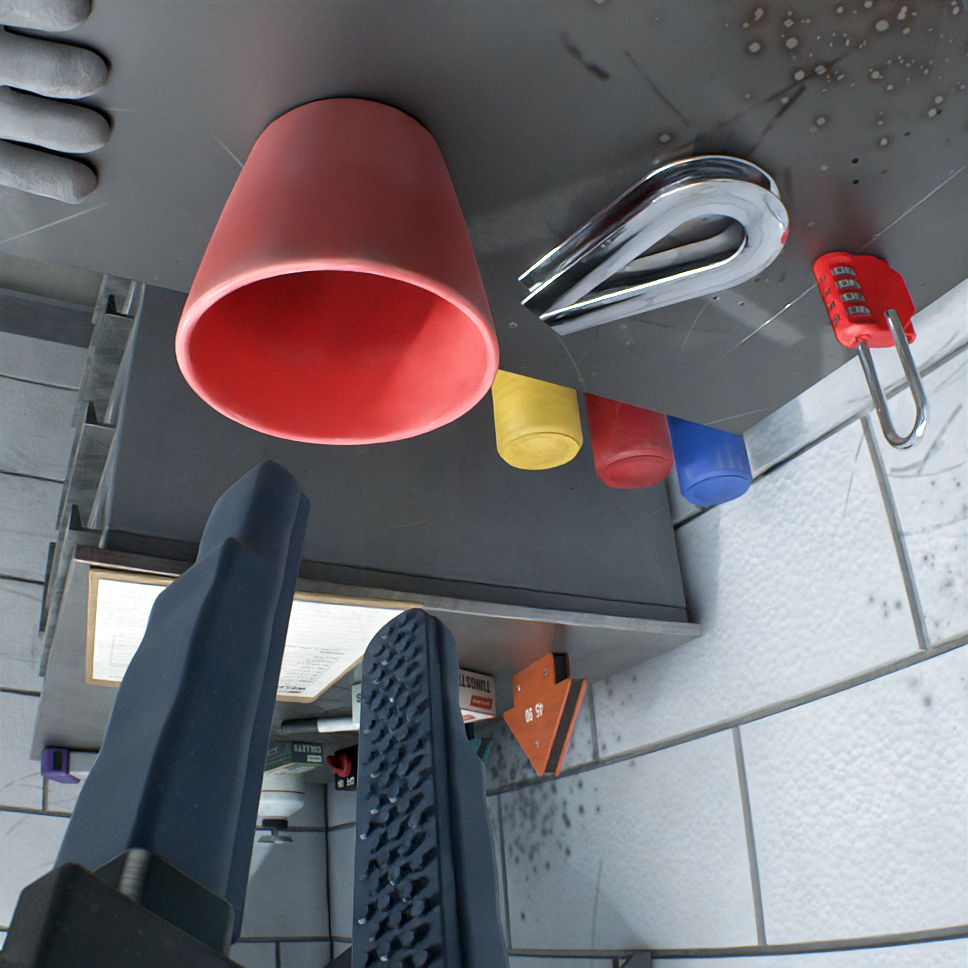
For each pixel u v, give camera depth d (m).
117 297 0.845
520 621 0.669
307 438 0.330
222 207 0.345
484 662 0.772
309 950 1.357
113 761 0.091
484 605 0.654
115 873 0.067
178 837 0.077
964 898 0.483
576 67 0.294
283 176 0.268
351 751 1.121
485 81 0.298
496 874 0.124
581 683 0.726
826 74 0.295
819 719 0.634
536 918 0.898
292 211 0.255
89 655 0.690
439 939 0.103
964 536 0.550
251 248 0.249
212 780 0.087
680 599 0.778
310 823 1.467
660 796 0.773
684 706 0.772
